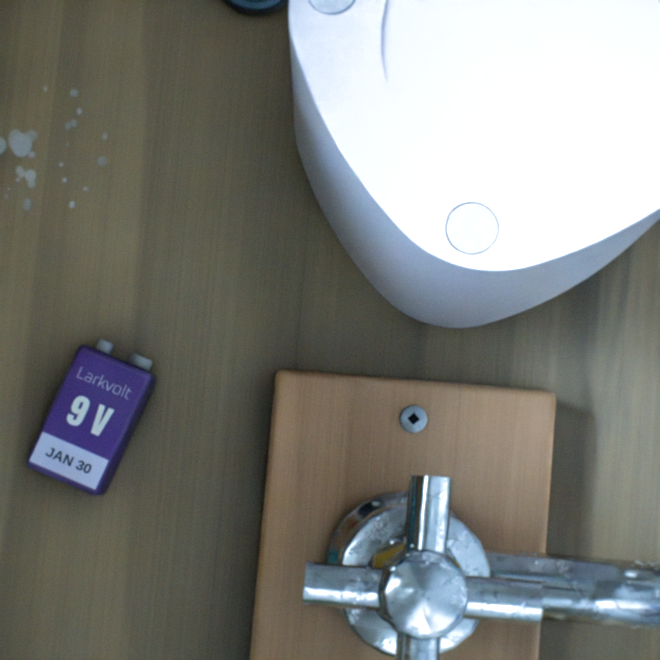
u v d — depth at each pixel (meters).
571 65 0.369
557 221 0.363
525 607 0.344
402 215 0.364
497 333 0.498
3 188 0.505
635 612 0.408
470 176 0.365
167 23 0.510
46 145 0.506
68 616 0.489
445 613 0.341
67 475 0.476
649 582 0.409
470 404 0.466
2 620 0.489
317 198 0.478
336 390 0.466
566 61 0.369
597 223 0.363
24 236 0.503
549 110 0.368
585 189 0.364
